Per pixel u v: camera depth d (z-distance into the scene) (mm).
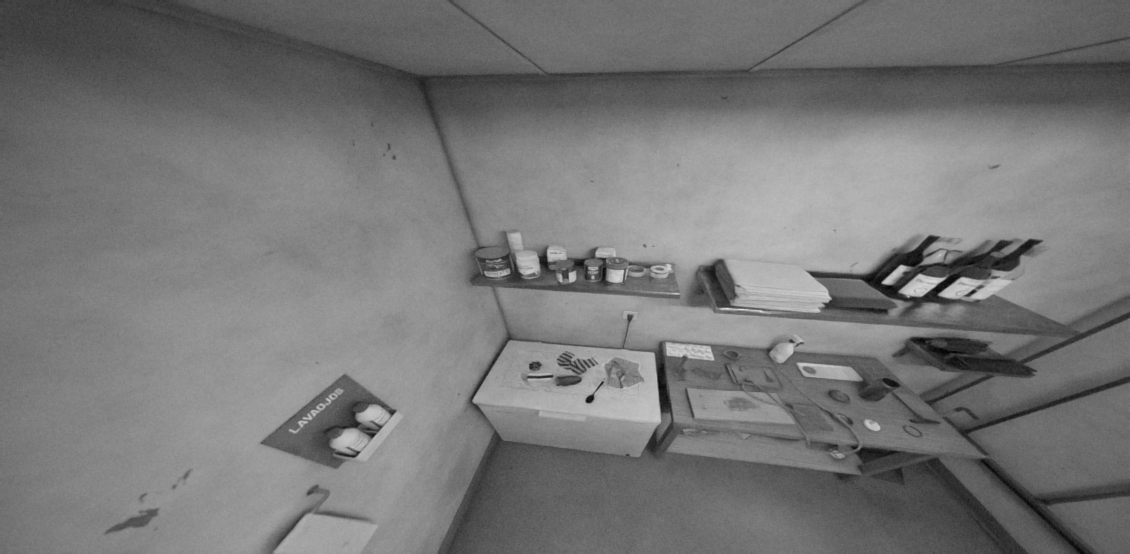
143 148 406
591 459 1809
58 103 343
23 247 332
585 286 1177
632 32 509
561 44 576
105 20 366
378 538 950
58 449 368
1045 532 1306
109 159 380
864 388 1449
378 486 924
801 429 1224
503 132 991
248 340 549
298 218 609
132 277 409
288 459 644
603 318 1697
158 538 463
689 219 1149
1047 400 1344
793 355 1668
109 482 410
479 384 1580
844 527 1499
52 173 344
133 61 390
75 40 349
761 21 458
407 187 901
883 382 1290
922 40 541
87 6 354
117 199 390
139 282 416
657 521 1518
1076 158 847
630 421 1334
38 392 351
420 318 1033
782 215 1089
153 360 437
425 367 1093
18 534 348
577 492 1640
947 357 1363
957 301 1084
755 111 858
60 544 377
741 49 601
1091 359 1235
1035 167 876
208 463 512
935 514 1553
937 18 443
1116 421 1158
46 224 344
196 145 455
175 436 468
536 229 1278
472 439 1572
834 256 1193
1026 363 1425
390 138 817
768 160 953
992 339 1435
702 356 1655
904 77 763
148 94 405
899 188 968
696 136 927
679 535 1465
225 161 490
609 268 1141
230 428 537
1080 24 462
